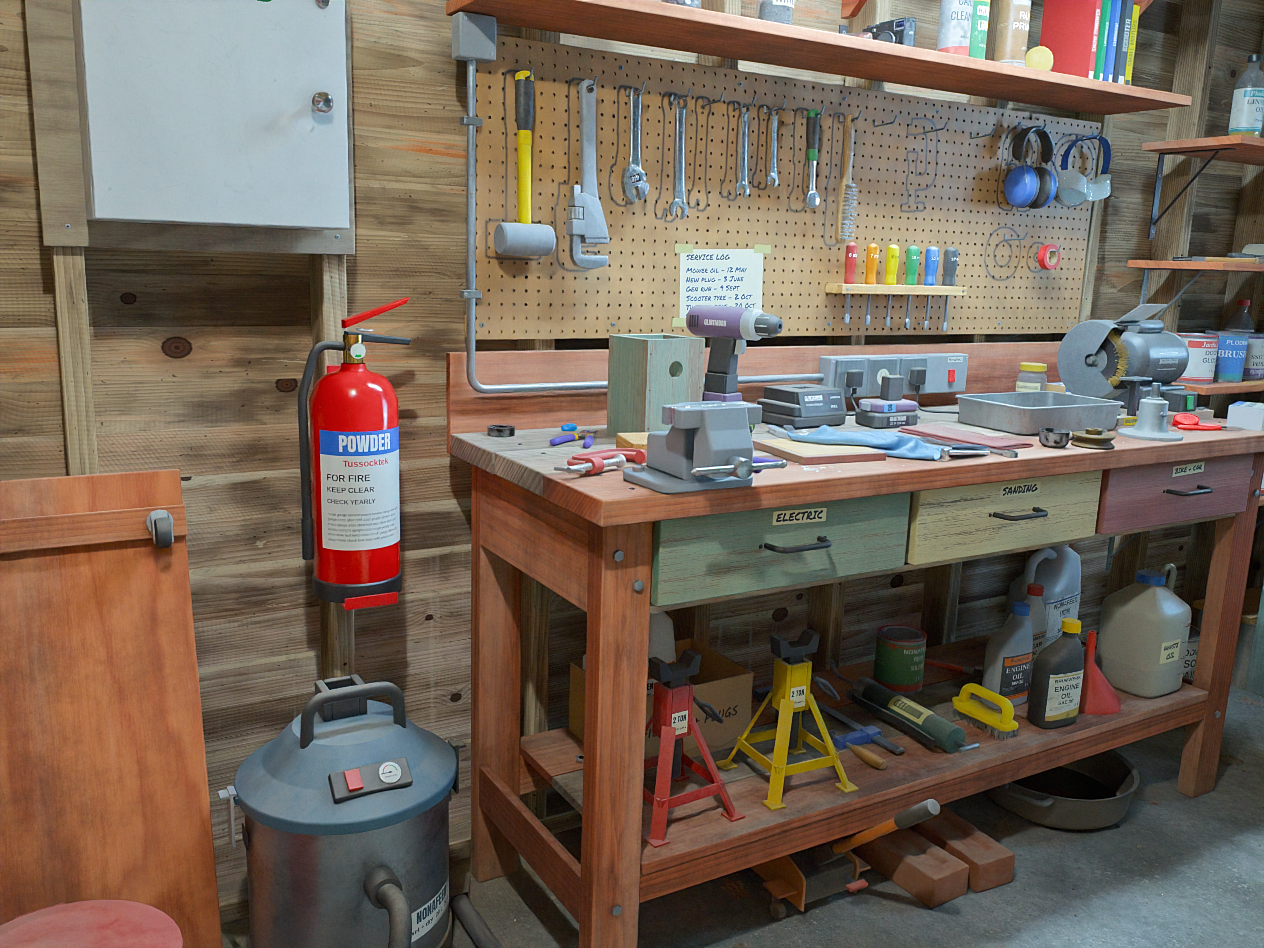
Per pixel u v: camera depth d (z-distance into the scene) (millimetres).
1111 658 2452
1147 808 2469
